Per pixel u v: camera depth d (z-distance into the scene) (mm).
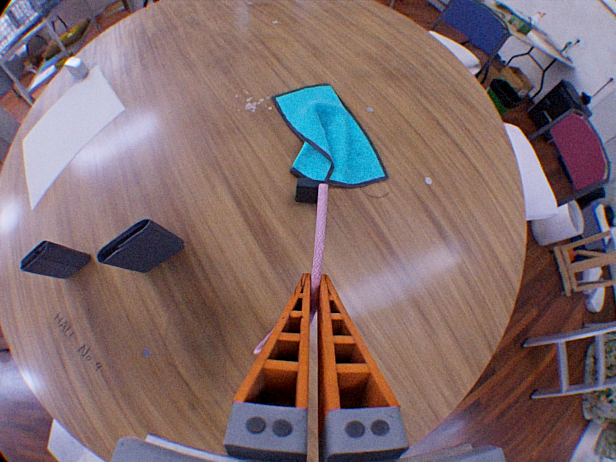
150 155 367
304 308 92
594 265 913
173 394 276
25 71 1307
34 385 215
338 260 354
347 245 361
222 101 409
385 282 352
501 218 408
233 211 357
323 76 449
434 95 475
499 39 801
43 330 256
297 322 88
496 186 427
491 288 367
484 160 441
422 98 466
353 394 68
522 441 880
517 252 393
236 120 400
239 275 334
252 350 309
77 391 242
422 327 339
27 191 316
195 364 294
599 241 1164
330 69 458
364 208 379
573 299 1207
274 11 519
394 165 406
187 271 327
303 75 445
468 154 438
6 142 721
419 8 2070
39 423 575
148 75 419
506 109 1240
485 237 392
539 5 1056
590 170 614
